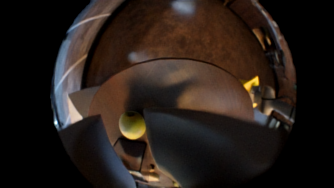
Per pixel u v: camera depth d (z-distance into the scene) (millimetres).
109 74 937
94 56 816
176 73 122
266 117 1661
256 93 219
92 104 117
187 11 819
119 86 118
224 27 907
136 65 114
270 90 133
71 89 475
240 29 907
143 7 725
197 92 131
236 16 811
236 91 138
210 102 137
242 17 692
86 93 354
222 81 131
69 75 351
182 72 123
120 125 89
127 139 141
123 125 87
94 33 540
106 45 820
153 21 835
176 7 786
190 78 125
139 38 881
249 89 251
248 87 248
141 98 125
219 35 945
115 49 868
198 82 128
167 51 961
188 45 962
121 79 116
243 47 1003
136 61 950
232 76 131
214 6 771
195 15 845
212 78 128
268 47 713
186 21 872
